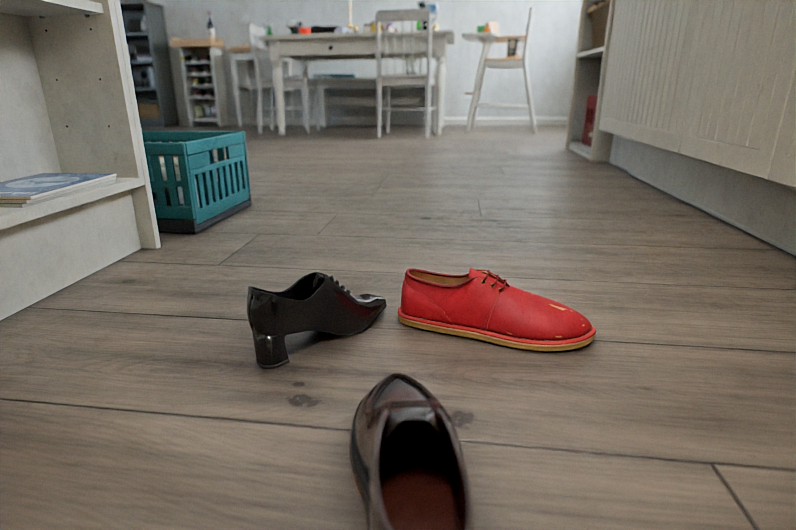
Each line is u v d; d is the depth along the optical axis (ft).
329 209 4.998
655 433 1.723
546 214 4.698
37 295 2.874
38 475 1.567
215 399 1.942
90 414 1.861
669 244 3.769
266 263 3.460
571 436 1.713
